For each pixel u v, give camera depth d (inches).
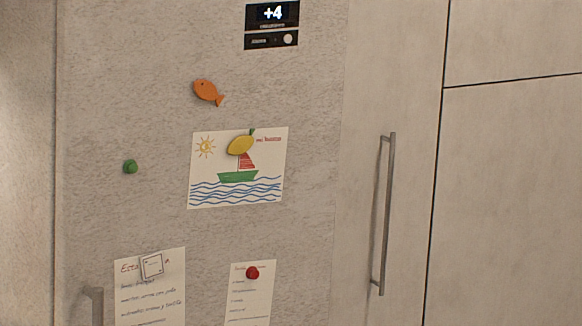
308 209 121.47
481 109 133.25
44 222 113.48
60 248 111.46
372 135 127.74
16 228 118.38
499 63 132.88
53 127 110.56
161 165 113.22
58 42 107.61
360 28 124.08
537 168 138.69
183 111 112.93
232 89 114.64
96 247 112.23
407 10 126.07
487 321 140.69
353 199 128.55
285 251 121.42
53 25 108.37
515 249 140.04
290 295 122.90
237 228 118.37
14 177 117.54
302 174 120.22
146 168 112.61
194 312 118.42
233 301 120.06
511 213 138.54
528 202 139.27
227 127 115.34
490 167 135.66
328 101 119.59
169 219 114.88
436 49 128.79
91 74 108.13
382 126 128.03
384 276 130.38
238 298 120.24
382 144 128.56
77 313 112.93
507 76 133.77
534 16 133.50
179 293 117.18
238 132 115.96
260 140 117.22
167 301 116.80
